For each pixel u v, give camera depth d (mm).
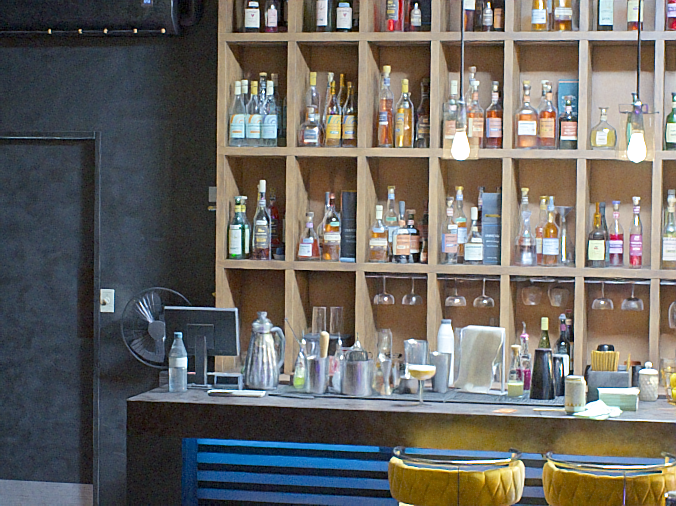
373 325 8435
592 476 5226
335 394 6085
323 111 8527
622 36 7881
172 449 5921
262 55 8580
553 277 8268
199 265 8737
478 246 8084
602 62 8237
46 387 9006
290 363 8267
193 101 8710
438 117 8083
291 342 8262
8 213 9011
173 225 8757
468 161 8389
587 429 5623
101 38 8797
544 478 5393
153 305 8547
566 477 5272
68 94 8846
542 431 5654
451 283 8429
